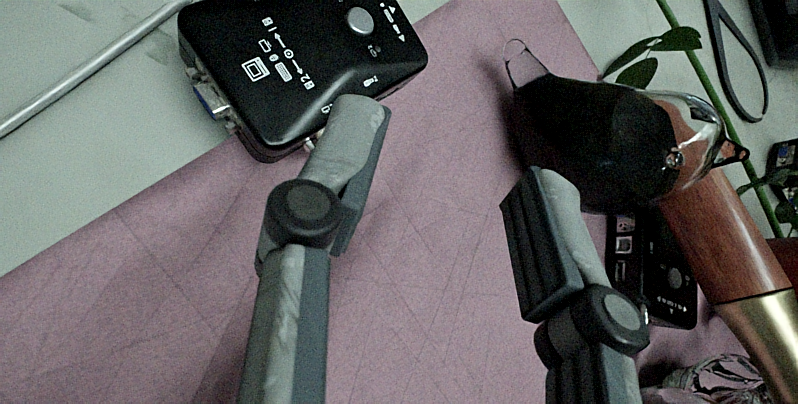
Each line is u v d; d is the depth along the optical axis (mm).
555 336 71
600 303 67
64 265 137
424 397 191
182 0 166
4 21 141
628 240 266
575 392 61
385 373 184
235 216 165
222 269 159
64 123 144
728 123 332
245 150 171
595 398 56
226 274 159
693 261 227
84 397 133
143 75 158
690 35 275
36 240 135
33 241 134
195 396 147
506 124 250
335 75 166
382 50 182
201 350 151
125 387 138
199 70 153
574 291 71
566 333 69
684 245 232
